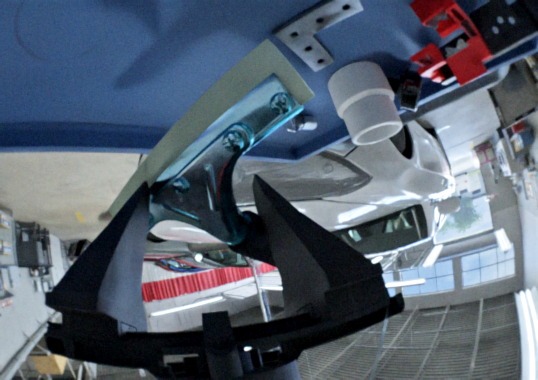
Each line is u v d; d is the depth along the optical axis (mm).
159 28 107
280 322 88
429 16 98
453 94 237
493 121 3040
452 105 2173
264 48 86
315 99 235
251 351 84
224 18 115
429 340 5489
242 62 90
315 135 332
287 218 105
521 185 4041
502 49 89
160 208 125
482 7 85
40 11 51
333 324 75
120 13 85
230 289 15367
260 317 13703
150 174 123
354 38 148
